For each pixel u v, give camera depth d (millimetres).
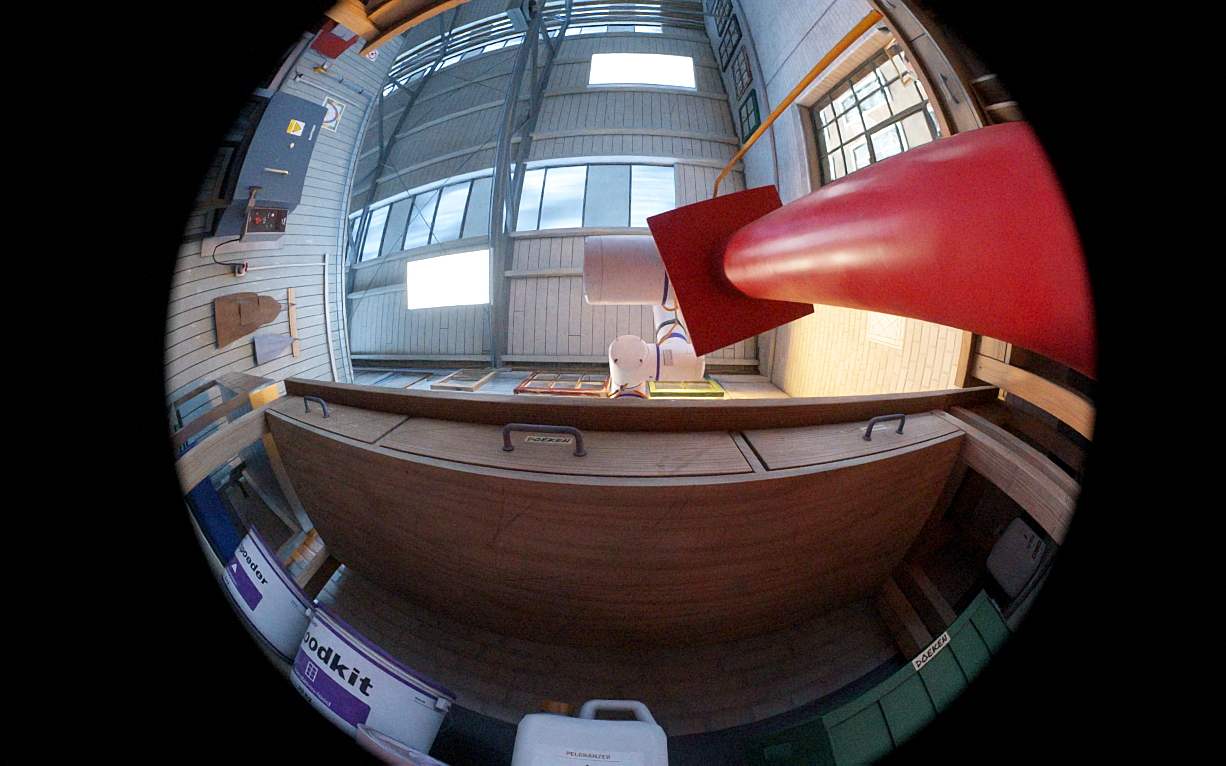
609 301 620
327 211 1391
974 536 406
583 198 3451
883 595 445
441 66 3304
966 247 50
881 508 367
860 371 1594
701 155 3392
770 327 457
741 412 469
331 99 699
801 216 175
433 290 2664
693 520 348
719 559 373
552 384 2517
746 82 2327
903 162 72
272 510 454
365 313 3392
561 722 151
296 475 368
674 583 387
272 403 367
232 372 463
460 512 350
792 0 769
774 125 2239
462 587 410
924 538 472
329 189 1311
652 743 122
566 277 3418
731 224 416
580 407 465
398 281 3390
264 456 409
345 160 1356
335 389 460
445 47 2922
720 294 444
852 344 1682
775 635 528
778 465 359
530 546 363
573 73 3327
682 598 401
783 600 425
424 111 3299
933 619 251
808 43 1065
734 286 375
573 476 347
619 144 3379
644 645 461
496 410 467
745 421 474
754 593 407
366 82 989
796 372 2485
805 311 450
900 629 301
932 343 953
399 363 3419
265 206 442
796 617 459
